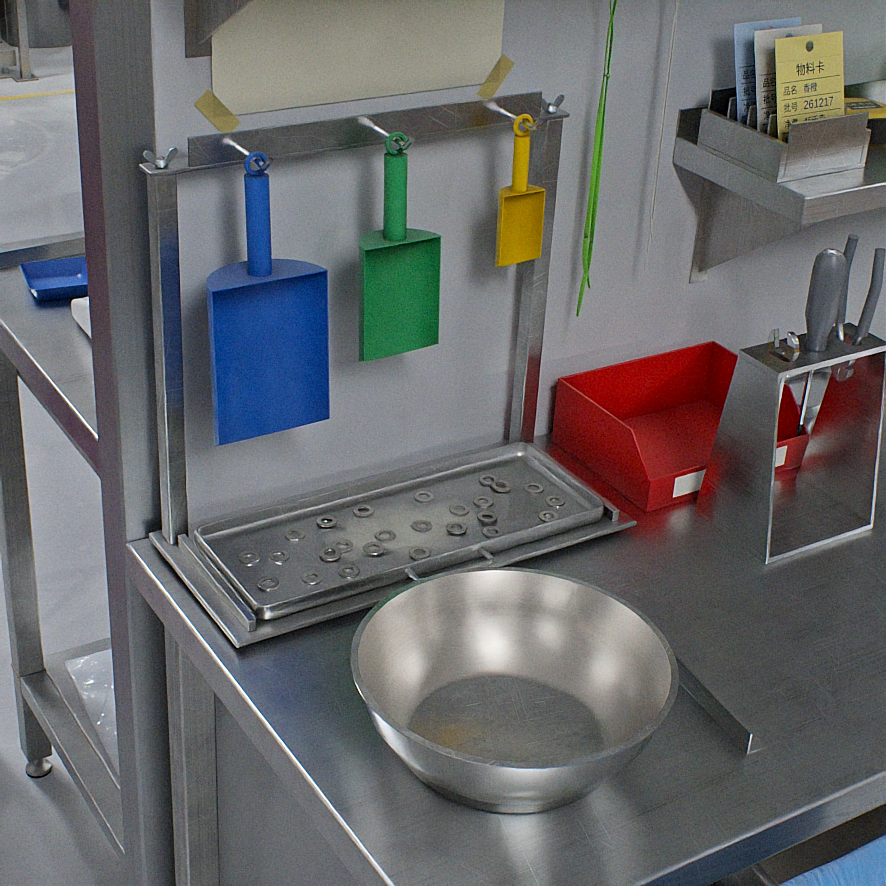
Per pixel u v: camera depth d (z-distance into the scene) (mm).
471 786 1151
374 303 1453
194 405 1477
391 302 1462
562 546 1522
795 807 1225
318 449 1581
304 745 1258
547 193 1535
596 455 1655
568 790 1159
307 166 1425
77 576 2827
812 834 1247
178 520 1474
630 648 1304
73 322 1812
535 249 1500
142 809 1674
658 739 1288
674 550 1543
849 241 1491
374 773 1233
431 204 1519
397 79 1432
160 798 1680
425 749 1149
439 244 1419
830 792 1242
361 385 1574
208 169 1373
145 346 1418
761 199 1556
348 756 1249
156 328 1380
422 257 1439
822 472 1639
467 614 1348
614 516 1558
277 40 1350
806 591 1491
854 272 1905
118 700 1647
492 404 1682
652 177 1658
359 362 1559
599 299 1697
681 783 1242
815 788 1245
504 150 1537
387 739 1187
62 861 2210
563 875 1147
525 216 1490
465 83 1474
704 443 1731
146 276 1387
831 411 1607
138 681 1591
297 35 1358
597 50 1543
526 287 1589
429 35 1429
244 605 1382
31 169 4672
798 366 1466
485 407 1678
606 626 1324
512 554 1499
